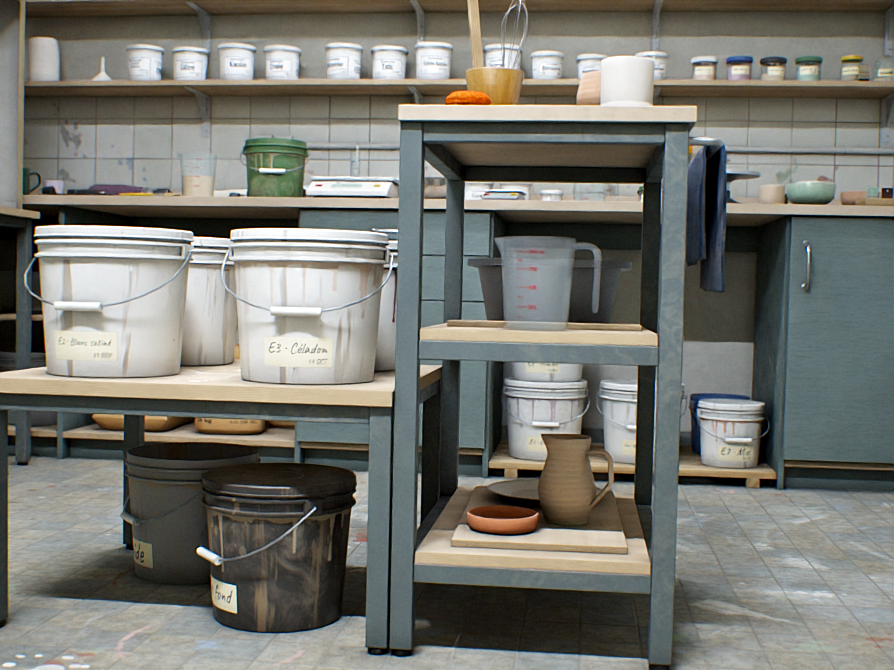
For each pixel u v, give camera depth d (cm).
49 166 424.9
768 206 333.4
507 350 172.8
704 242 183.9
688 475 344.3
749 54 392.9
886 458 334.1
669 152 168.4
